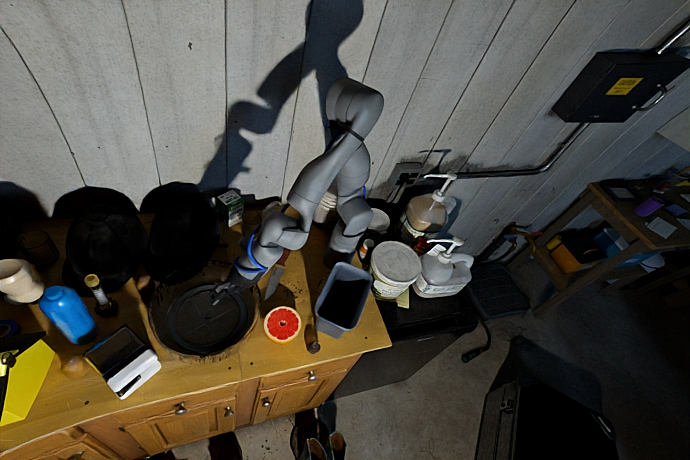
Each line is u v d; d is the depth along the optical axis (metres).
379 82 1.127
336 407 1.839
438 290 1.378
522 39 1.155
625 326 2.623
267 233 0.770
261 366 1.039
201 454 1.599
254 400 1.331
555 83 1.353
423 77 1.160
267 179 1.319
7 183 1.055
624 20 1.223
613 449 1.689
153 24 0.833
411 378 2.021
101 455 1.190
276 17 0.893
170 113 1.014
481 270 2.557
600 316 2.629
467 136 1.449
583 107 1.366
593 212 2.420
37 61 0.839
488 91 1.289
